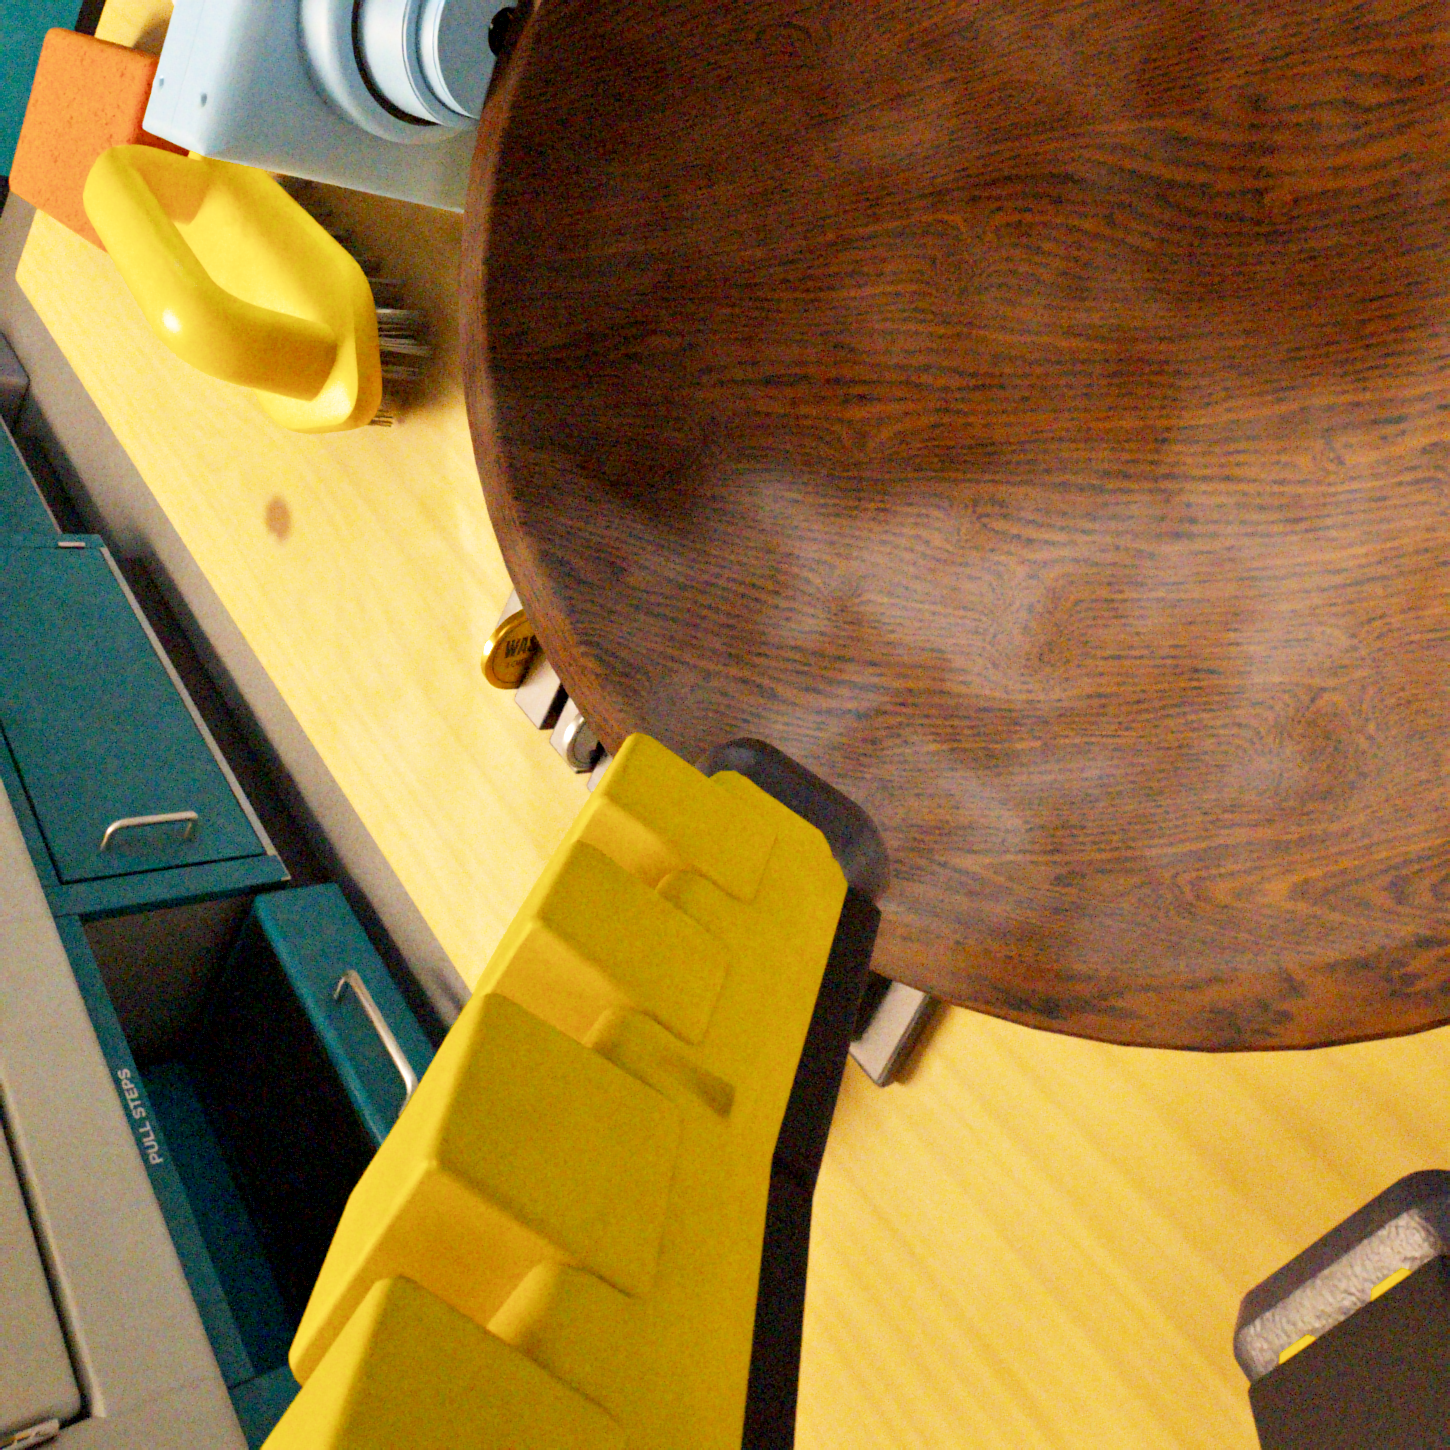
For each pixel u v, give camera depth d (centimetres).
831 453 29.1
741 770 8.9
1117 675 23.2
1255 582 22.4
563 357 31.4
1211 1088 23.5
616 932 7.4
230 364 41.2
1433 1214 8.0
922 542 27.2
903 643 26.0
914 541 27.3
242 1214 159.1
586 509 29.6
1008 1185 25.8
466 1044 6.6
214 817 180.8
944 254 28.8
